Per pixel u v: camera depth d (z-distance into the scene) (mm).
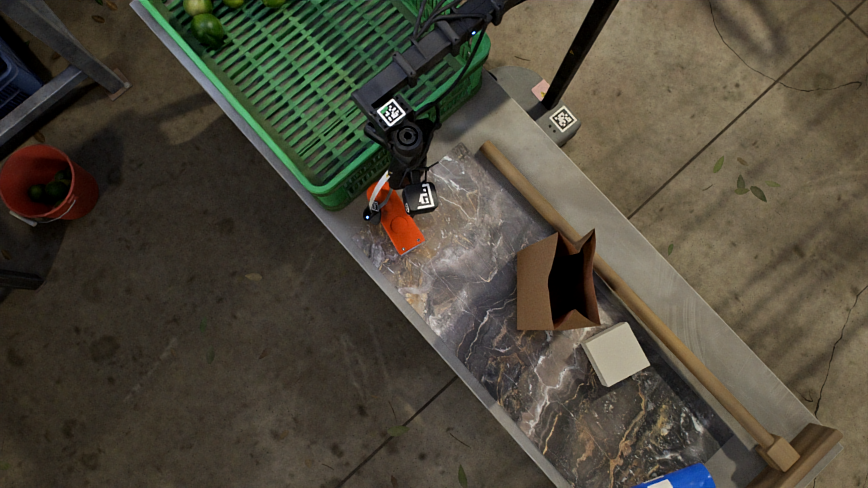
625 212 2023
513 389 1217
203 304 1967
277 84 1280
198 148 2035
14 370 1933
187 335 1954
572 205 1270
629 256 1257
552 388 1218
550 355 1227
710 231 2018
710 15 2119
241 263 1986
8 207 1811
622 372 1181
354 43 1294
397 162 1039
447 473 1907
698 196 2033
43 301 1963
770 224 2024
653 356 1229
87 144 2033
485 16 936
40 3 1896
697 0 2126
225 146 2037
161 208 2007
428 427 1925
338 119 1288
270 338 1955
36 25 1613
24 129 2037
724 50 2103
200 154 2033
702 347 1234
